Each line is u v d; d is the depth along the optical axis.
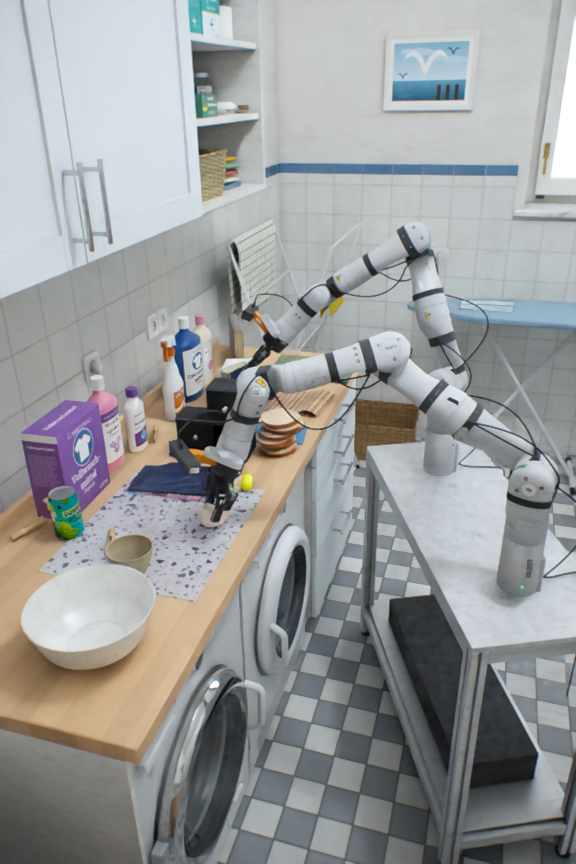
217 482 1.593
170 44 1.700
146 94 1.617
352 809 1.967
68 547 1.594
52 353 1.903
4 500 1.779
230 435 1.544
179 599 1.427
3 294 1.213
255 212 3.325
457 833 1.721
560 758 2.106
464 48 3.127
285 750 2.145
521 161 3.271
